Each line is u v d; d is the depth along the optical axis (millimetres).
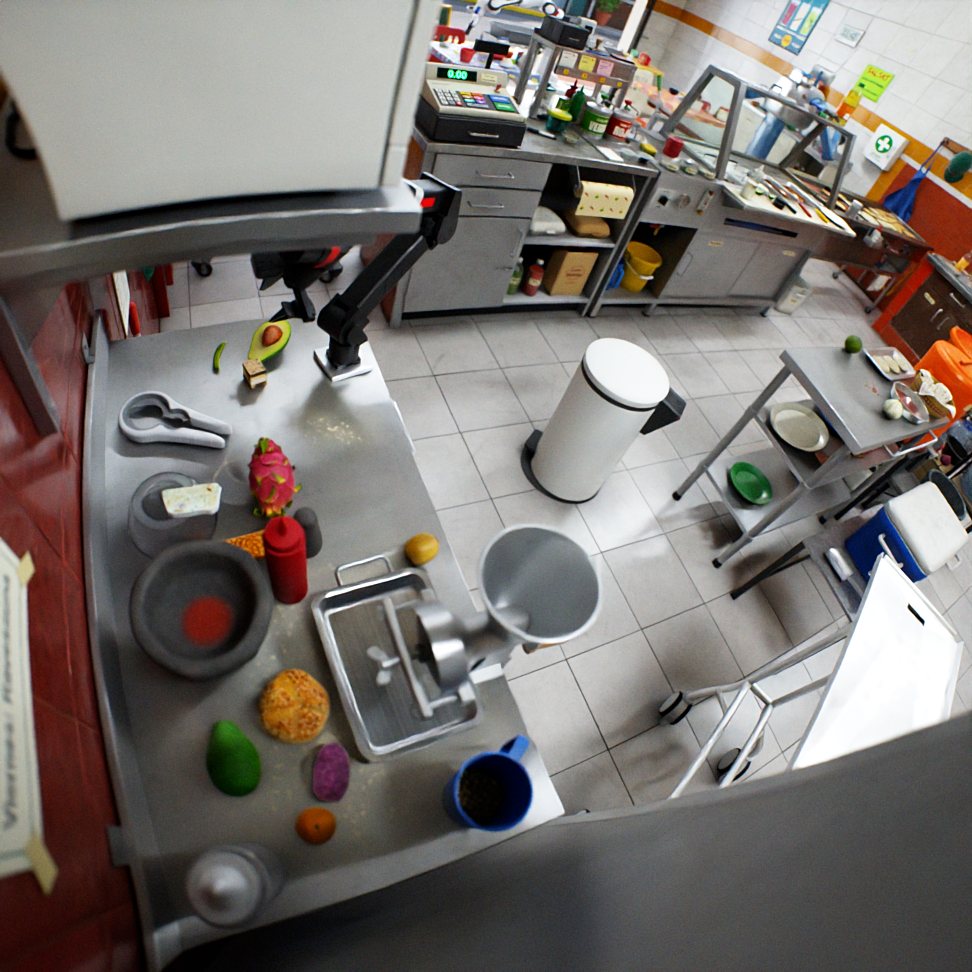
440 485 2085
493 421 2336
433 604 664
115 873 452
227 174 431
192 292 2336
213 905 394
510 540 636
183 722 669
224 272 2462
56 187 359
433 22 378
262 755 678
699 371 2961
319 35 354
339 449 987
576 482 2085
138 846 503
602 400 1764
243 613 712
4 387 461
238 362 1040
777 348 3402
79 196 376
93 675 598
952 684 1004
